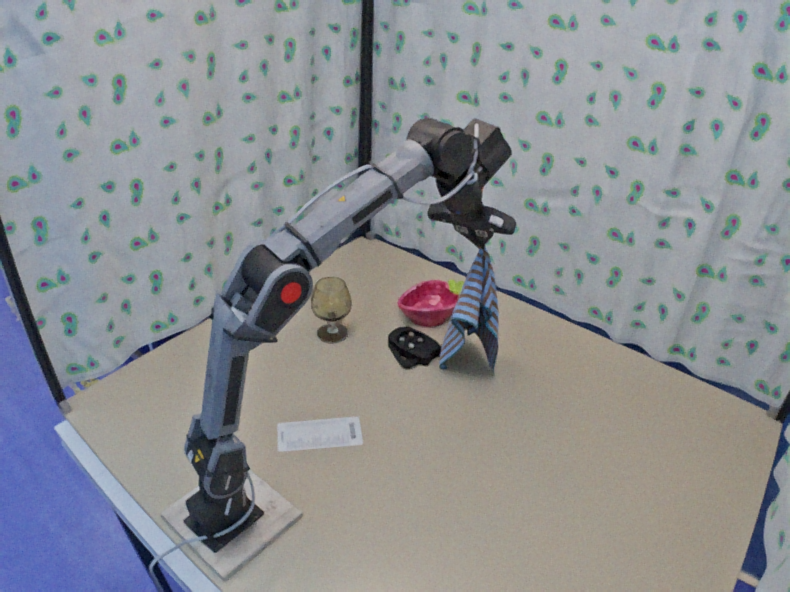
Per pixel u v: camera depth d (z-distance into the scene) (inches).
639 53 37.48
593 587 29.57
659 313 45.41
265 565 30.31
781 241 36.49
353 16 49.81
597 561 31.00
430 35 48.17
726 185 37.31
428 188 55.75
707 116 36.59
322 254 26.73
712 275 41.37
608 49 39.02
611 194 43.84
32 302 36.10
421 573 30.42
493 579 30.15
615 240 45.71
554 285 51.28
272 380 43.19
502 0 42.28
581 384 43.95
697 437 39.19
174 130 39.97
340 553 31.30
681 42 35.39
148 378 42.56
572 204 46.71
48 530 61.25
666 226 42.00
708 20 33.17
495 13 43.08
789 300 38.00
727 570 29.86
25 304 33.99
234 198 48.42
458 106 49.64
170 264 44.38
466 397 42.48
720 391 43.35
